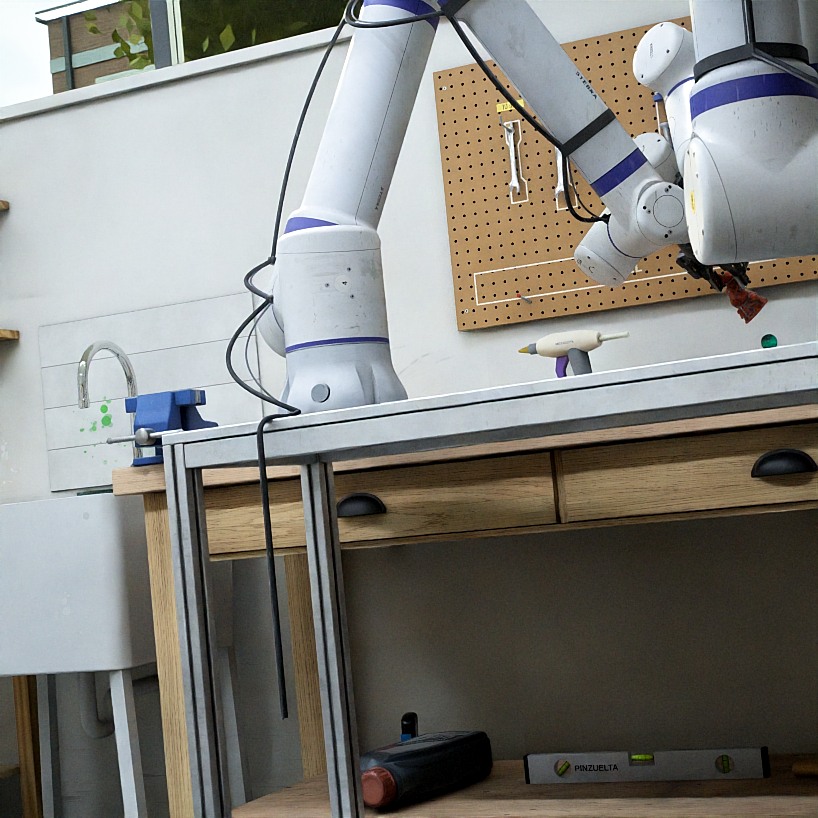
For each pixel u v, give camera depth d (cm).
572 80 252.8
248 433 227.3
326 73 354.2
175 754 293.0
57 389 382.2
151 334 371.2
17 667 315.1
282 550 287.3
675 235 253.7
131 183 375.4
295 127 357.3
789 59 190.3
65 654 310.2
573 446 263.5
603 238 267.5
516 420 203.3
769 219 187.9
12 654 315.5
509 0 251.3
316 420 220.5
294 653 340.9
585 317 327.7
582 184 326.2
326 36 352.2
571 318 329.0
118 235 376.7
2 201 388.0
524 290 331.0
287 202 357.7
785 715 309.0
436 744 294.8
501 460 268.5
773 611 310.4
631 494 258.9
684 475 255.3
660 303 321.2
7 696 387.4
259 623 358.4
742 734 312.4
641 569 321.6
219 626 337.1
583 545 326.9
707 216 188.0
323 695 260.6
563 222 327.8
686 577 317.7
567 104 252.5
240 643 360.4
